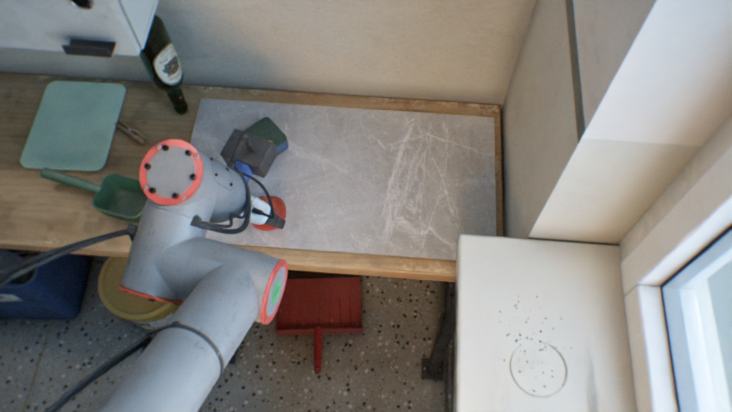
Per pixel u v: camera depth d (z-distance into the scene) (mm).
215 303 665
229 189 812
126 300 1651
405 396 1734
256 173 910
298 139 1160
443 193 1108
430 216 1087
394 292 1873
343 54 1116
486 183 1117
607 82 617
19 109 1196
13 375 1761
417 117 1183
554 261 891
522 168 984
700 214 669
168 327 632
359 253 1058
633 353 818
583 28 711
